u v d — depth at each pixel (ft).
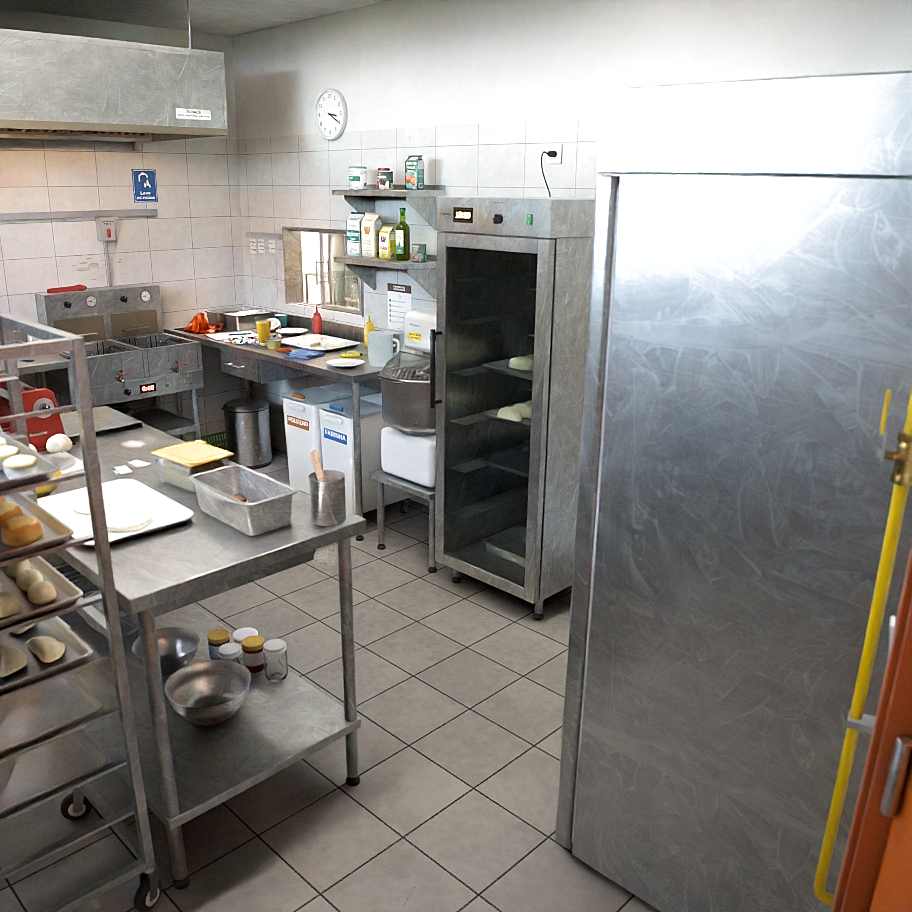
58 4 13.953
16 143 14.843
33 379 16.037
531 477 11.022
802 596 5.394
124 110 13.120
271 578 13.036
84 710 6.397
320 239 16.867
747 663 5.790
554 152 12.198
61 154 15.455
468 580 13.064
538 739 9.287
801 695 5.544
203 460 8.182
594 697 6.880
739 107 4.999
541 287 10.235
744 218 5.133
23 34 11.792
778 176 4.931
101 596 6.164
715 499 5.701
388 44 14.204
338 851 7.646
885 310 4.665
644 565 6.241
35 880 7.190
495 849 7.698
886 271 4.616
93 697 6.462
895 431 4.767
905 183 4.446
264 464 18.127
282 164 17.020
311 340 15.905
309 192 16.589
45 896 7.025
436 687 10.247
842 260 4.773
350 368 13.988
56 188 15.535
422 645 11.191
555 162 12.286
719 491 5.666
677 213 5.445
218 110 14.270
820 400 5.043
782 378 5.184
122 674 6.274
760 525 5.503
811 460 5.163
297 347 15.616
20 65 11.868
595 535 6.563
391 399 12.752
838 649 5.291
